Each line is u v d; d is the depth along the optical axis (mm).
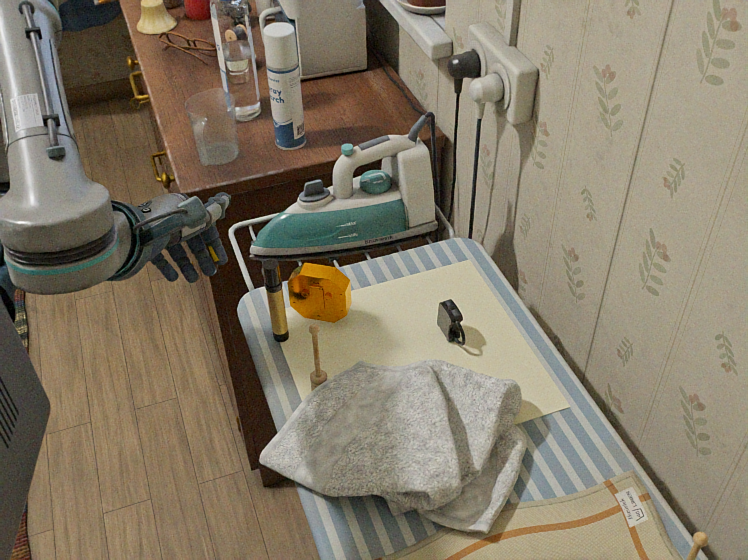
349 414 887
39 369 2145
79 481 1887
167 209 705
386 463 822
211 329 1973
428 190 1144
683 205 826
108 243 580
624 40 851
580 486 859
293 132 1318
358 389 919
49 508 1837
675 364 912
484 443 851
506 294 1076
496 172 1242
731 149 739
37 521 1813
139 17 1722
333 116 1413
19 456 797
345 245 1153
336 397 910
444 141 1417
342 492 825
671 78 794
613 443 898
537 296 1213
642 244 914
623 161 909
